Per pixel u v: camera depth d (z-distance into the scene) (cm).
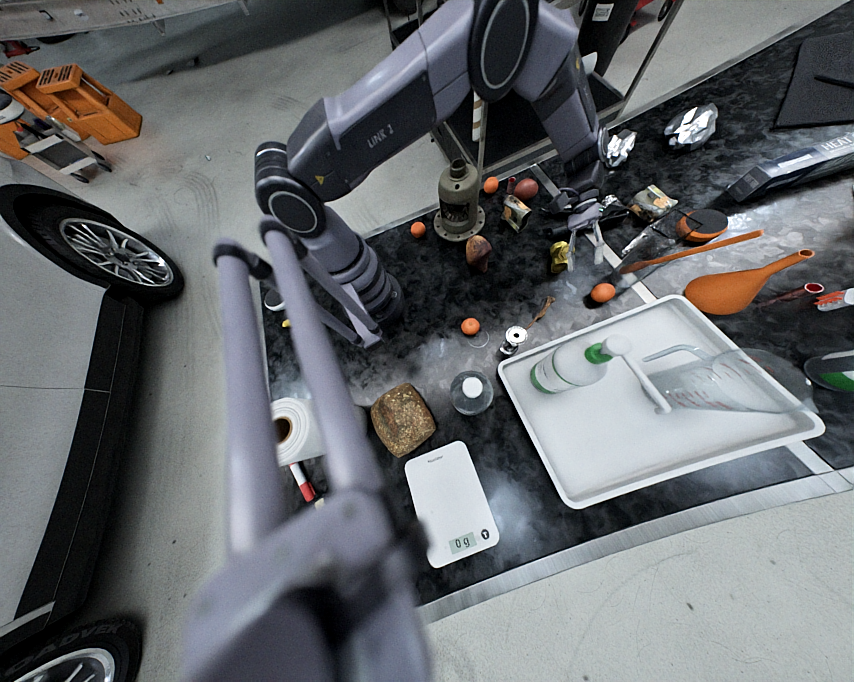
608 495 42.1
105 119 281.9
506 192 74.0
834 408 44.3
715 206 60.7
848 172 58.2
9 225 133.0
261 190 30.1
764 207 58.6
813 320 49.2
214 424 154.6
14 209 146.2
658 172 66.9
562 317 57.3
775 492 41.6
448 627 103.4
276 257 15.1
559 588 101.8
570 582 101.9
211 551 129.2
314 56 302.1
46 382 122.2
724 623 93.3
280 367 65.5
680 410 46.8
